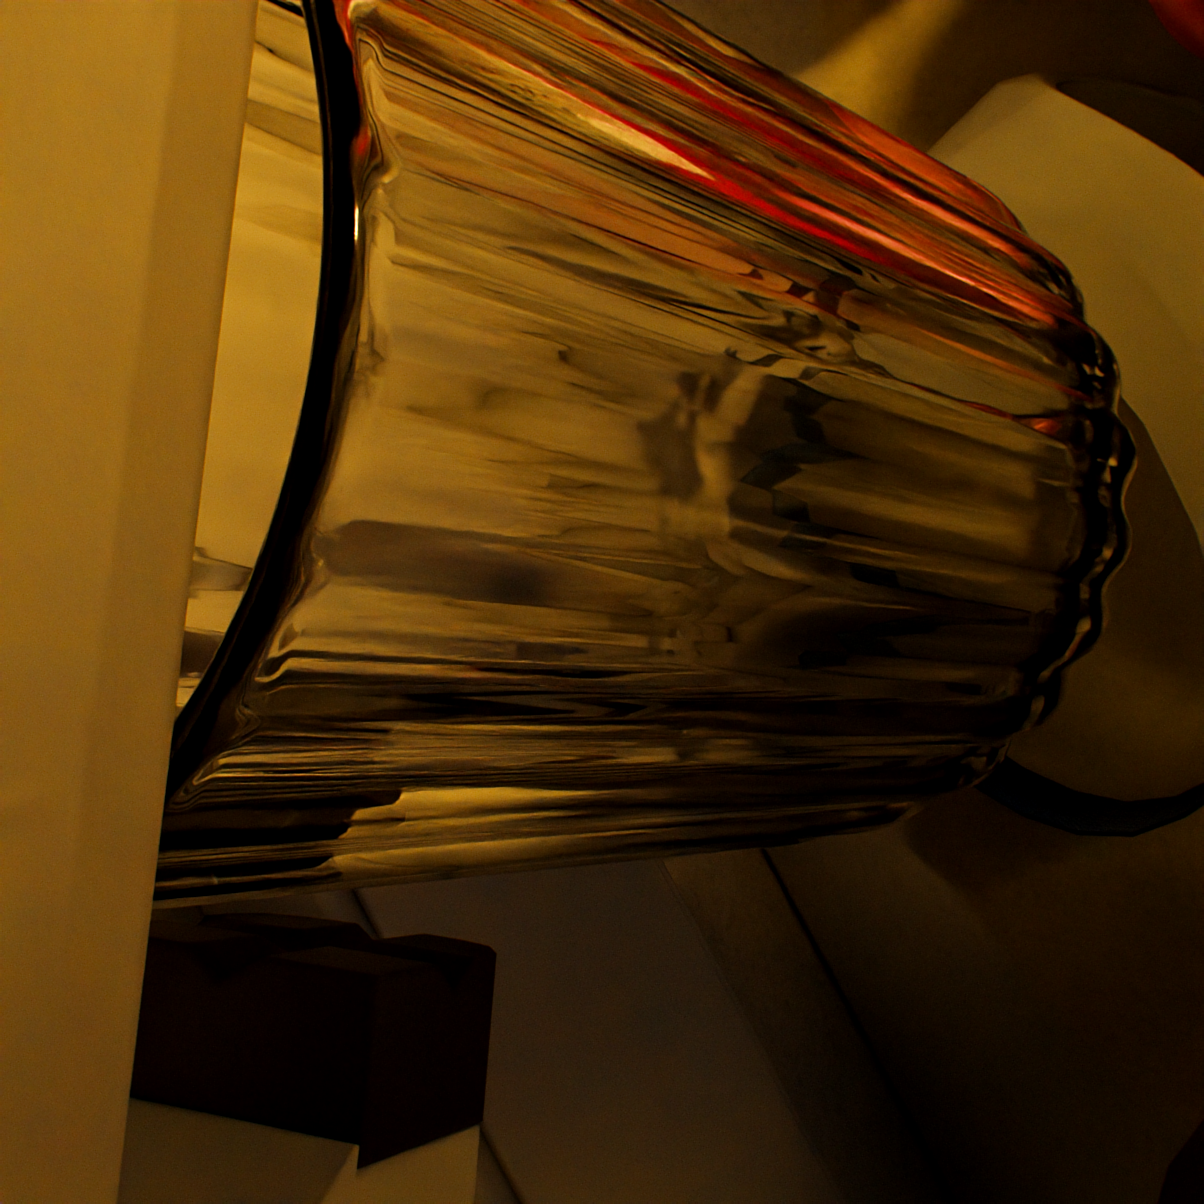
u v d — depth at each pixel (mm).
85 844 51
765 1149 409
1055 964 476
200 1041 90
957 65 423
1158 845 450
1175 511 424
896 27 429
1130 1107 475
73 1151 52
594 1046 384
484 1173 353
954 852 483
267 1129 87
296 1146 86
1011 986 485
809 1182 415
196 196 54
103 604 50
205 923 103
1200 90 394
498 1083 361
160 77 51
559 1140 366
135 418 51
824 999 515
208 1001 90
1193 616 428
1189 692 434
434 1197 94
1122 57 401
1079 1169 489
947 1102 508
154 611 54
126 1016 54
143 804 54
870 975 510
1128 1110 476
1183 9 327
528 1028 372
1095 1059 477
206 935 95
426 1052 92
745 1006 489
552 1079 371
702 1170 392
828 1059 506
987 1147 504
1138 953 461
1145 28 397
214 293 56
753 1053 419
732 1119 405
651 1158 382
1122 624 439
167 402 53
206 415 56
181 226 53
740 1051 416
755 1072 417
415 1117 91
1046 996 480
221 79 55
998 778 449
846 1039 515
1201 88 394
